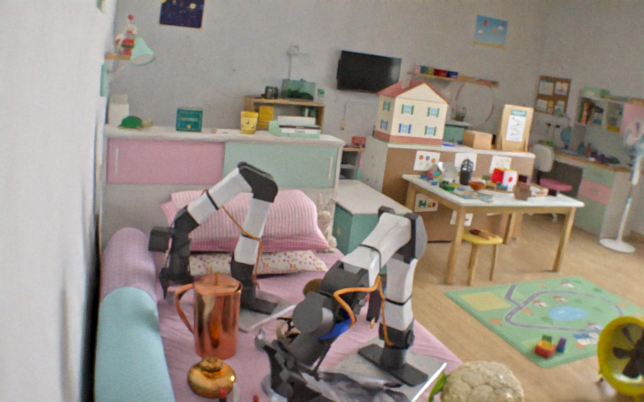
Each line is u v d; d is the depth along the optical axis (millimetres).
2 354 305
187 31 4715
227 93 5046
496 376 993
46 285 545
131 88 4659
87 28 1047
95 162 1906
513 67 6334
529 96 6568
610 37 5399
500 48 6173
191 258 1673
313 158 2130
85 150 1268
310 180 2152
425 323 2789
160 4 4539
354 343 1429
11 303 348
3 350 309
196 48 4797
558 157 5512
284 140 2050
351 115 5642
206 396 1088
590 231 5126
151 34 4589
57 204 669
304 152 2107
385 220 1061
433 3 5643
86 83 1170
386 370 1268
